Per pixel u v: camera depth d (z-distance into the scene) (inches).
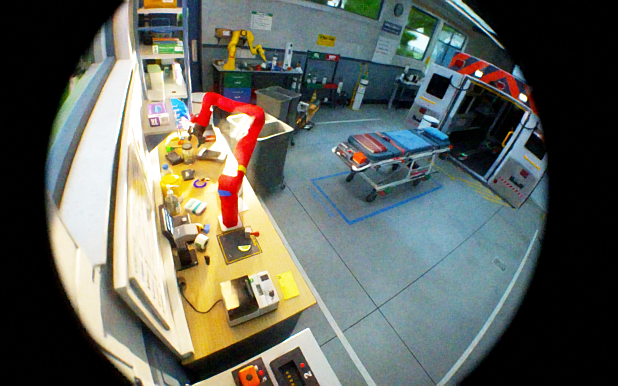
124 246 16.76
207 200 54.67
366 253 93.05
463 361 62.31
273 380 29.53
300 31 173.17
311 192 117.74
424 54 265.40
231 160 69.36
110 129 26.20
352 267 86.60
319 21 174.80
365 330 68.54
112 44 48.29
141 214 26.91
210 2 130.98
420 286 84.38
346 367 59.33
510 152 146.54
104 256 14.14
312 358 32.73
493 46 327.95
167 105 63.06
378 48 220.59
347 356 61.75
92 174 19.67
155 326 19.91
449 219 120.80
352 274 84.16
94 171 20.03
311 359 32.59
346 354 62.16
